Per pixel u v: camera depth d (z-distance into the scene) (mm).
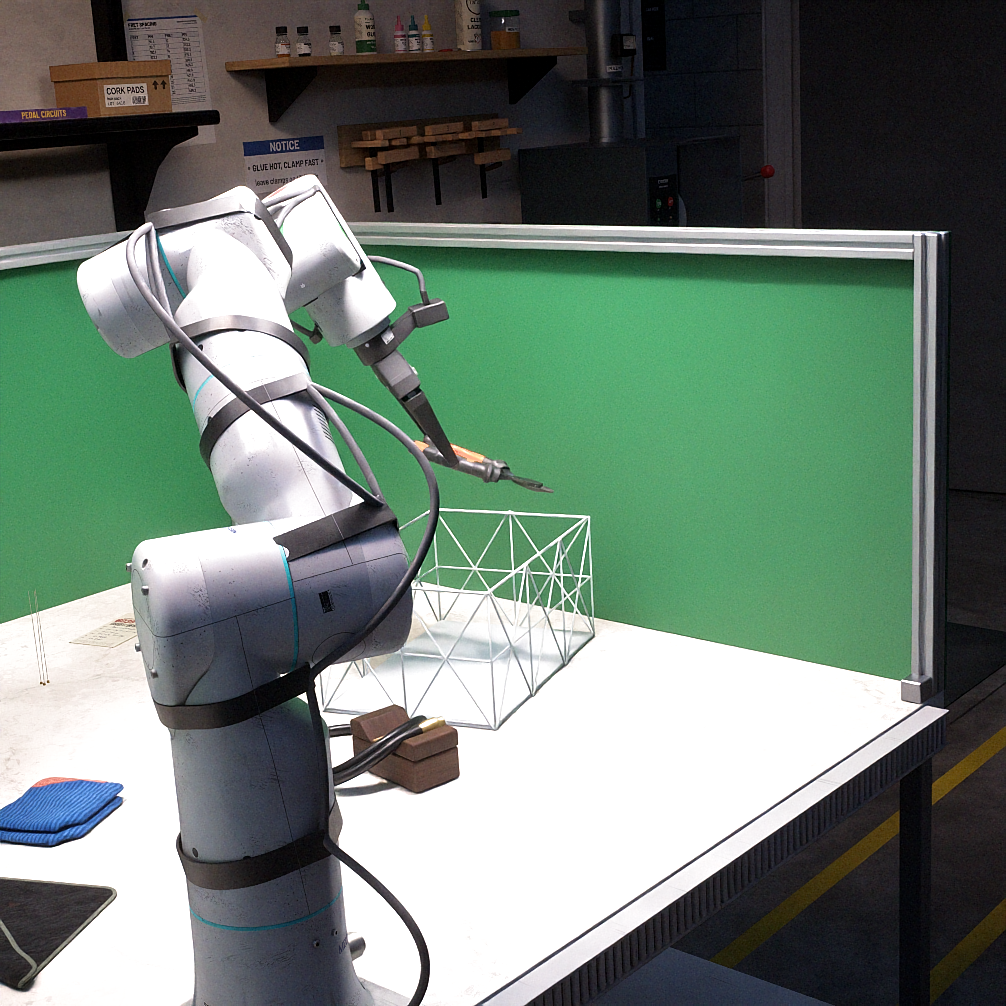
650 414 2235
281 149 3914
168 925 1565
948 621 4421
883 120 5564
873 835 3225
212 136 3755
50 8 3393
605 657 2217
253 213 1491
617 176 4338
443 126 4207
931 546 1969
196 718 1242
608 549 2337
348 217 4116
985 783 3427
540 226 2273
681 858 1640
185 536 1256
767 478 2135
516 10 4293
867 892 3007
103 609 2554
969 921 2886
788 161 5826
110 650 2361
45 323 2507
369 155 4120
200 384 1386
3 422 2473
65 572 2589
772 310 2074
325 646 1261
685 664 2174
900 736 1911
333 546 1260
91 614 2532
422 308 2039
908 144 5536
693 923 1600
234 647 1227
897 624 2058
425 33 4083
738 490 2169
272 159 3896
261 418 1272
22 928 1570
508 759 1903
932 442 1938
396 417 2556
